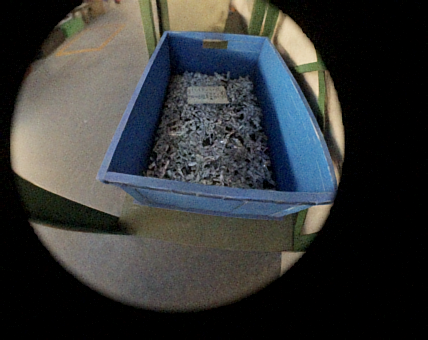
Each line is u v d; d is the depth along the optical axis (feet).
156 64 1.462
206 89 1.836
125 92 2.835
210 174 1.362
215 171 1.322
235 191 0.677
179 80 2.190
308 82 1.209
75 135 2.314
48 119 2.579
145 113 1.287
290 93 1.145
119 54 3.786
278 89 1.347
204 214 1.248
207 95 1.766
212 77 2.056
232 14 3.506
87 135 2.298
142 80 1.191
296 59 1.380
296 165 1.015
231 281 1.230
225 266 1.313
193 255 1.388
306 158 0.913
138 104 1.115
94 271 1.309
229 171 1.352
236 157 1.389
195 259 1.367
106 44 4.284
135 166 1.167
